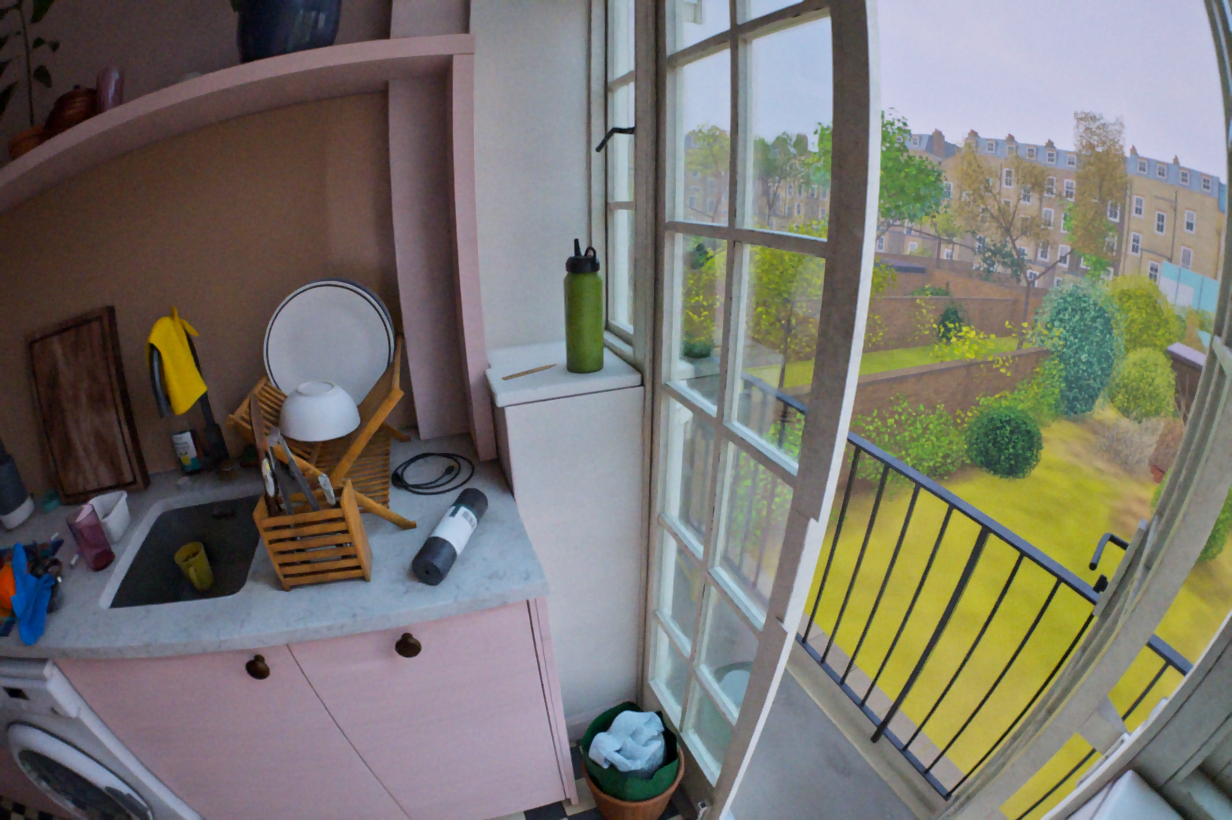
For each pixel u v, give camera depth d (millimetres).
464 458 1053
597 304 889
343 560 668
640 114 759
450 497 922
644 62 706
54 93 432
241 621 579
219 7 598
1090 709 289
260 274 919
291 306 810
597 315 897
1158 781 143
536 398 873
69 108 403
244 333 950
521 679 823
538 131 941
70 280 666
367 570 691
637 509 1058
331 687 674
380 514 792
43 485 757
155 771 574
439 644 723
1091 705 288
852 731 1272
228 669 584
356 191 944
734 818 1065
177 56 604
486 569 742
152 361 666
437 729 801
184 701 564
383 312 927
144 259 764
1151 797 138
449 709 790
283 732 670
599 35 880
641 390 947
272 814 741
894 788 1059
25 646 358
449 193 929
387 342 906
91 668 459
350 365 898
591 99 940
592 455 961
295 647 621
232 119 746
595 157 998
